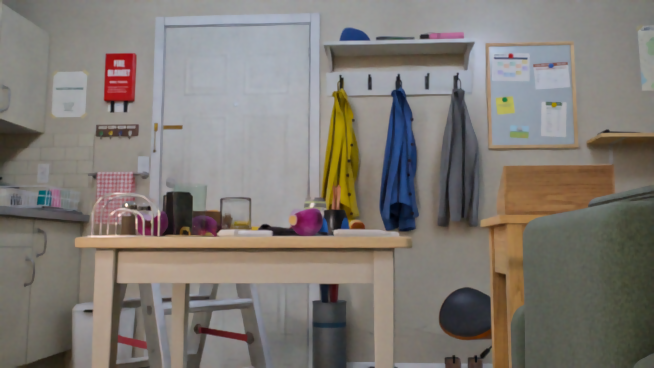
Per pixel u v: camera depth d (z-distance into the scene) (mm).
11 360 2919
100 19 3764
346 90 3596
